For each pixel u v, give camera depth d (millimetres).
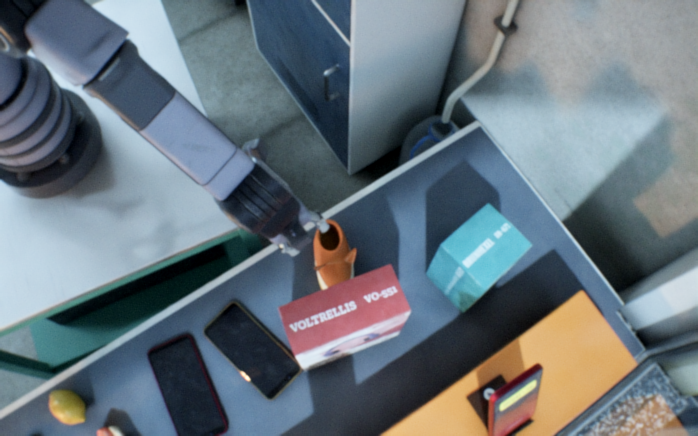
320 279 930
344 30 1044
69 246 943
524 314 946
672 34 755
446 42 1249
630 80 880
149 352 906
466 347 926
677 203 929
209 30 1816
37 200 971
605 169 1062
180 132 502
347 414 887
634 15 799
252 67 1767
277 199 565
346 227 995
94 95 462
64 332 1256
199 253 1249
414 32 1133
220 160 528
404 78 1279
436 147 1052
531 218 1006
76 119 945
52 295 912
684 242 962
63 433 865
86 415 876
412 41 1159
